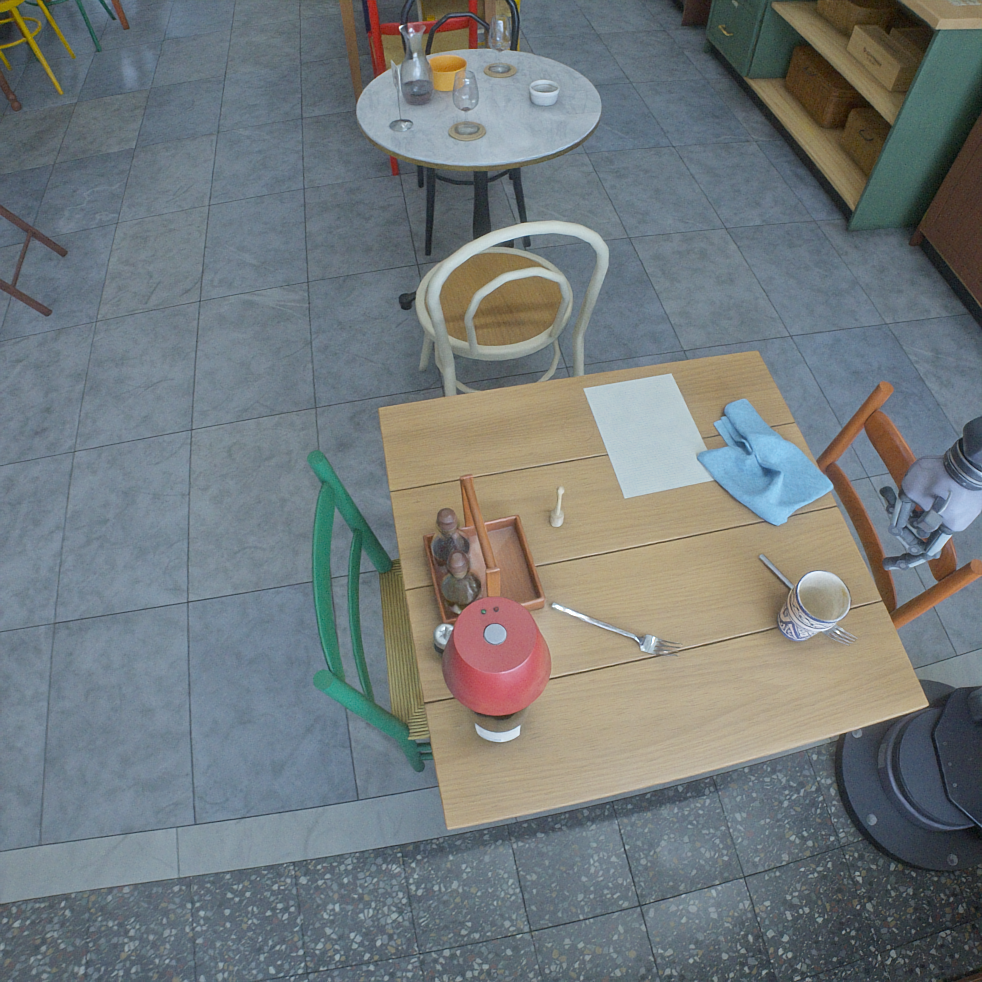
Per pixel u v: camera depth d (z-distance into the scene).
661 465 1.189
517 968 1.393
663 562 1.095
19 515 1.967
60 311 2.429
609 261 2.561
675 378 1.291
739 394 1.274
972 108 2.253
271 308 2.422
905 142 2.344
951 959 1.387
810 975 1.379
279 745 1.646
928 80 2.125
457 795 0.908
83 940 1.386
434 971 1.386
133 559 1.901
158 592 1.850
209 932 1.410
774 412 1.253
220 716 1.677
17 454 2.086
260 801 1.572
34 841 1.492
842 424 2.182
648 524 1.130
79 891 1.440
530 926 1.441
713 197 2.790
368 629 1.812
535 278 1.850
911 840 1.486
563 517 1.135
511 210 2.716
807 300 2.478
